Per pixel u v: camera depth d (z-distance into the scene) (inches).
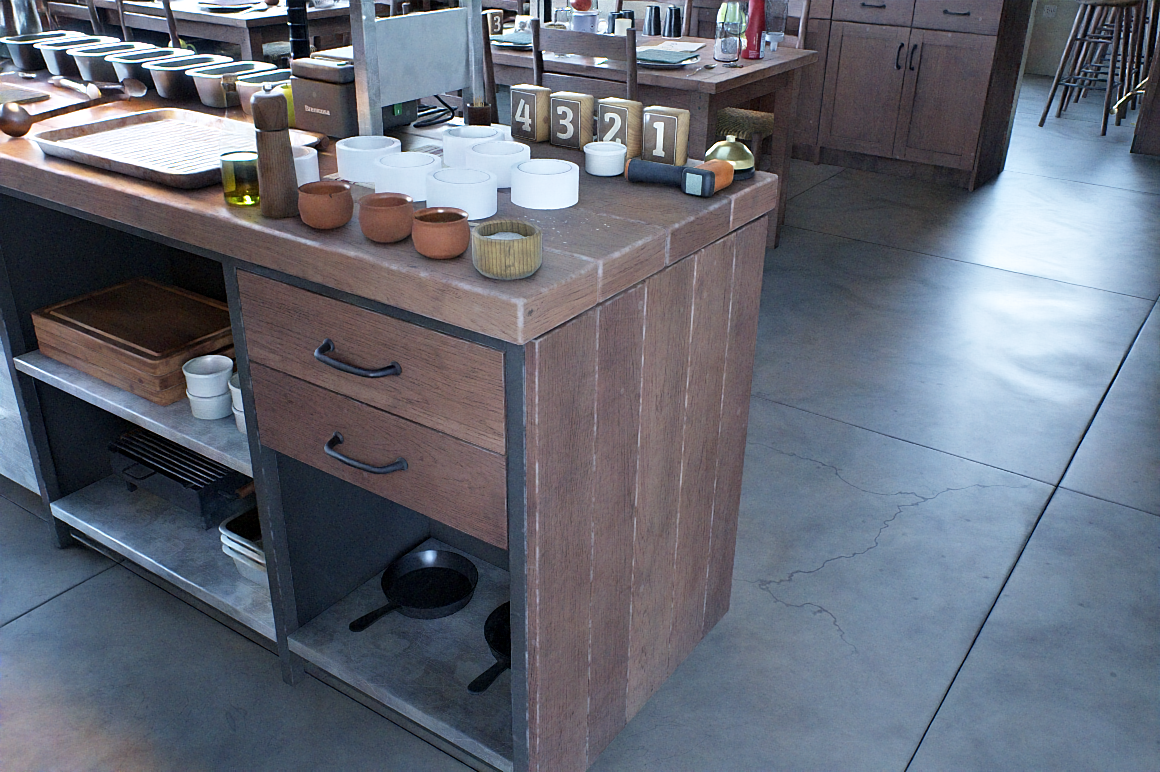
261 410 64.49
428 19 71.31
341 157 63.88
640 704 72.28
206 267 87.93
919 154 196.38
